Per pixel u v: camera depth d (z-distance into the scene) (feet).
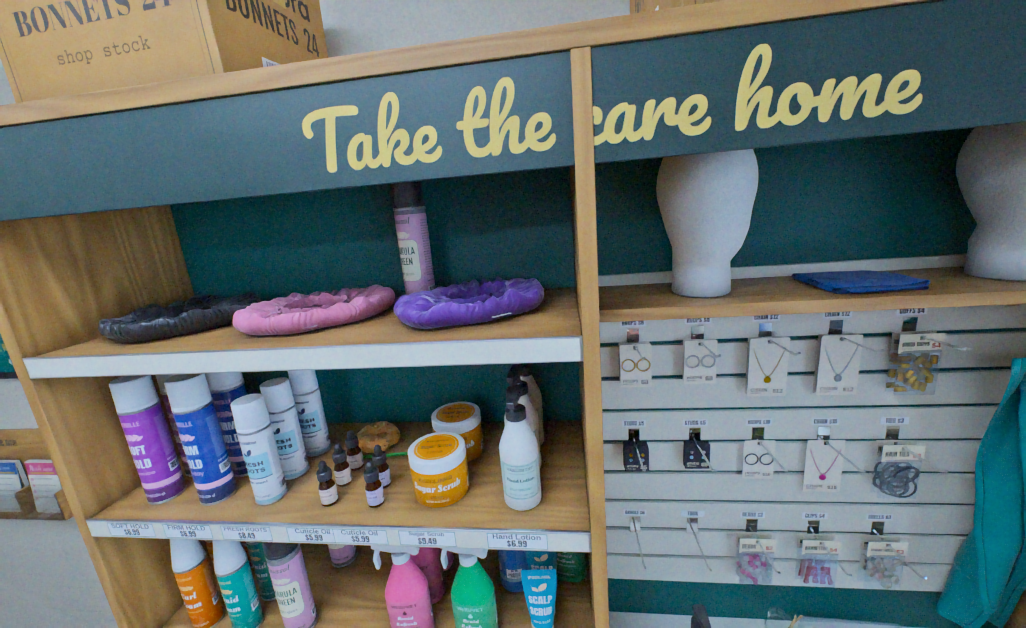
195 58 1.739
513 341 1.757
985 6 1.298
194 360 1.981
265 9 1.963
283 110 1.647
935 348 2.422
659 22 1.405
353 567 3.080
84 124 1.765
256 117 1.667
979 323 2.462
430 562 2.658
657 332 2.714
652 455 2.940
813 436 2.760
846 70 1.385
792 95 1.422
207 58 1.727
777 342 2.561
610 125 1.514
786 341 2.552
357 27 2.584
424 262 2.467
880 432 2.698
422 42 2.560
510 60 1.502
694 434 2.854
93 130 1.767
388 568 3.045
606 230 2.624
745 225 1.981
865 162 2.355
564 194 2.600
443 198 2.699
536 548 2.010
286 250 2.927
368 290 2.515
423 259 2.460
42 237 2.218
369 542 2.129
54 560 4.172
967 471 2.694
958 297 1.892
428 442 2.337
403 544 2.105
